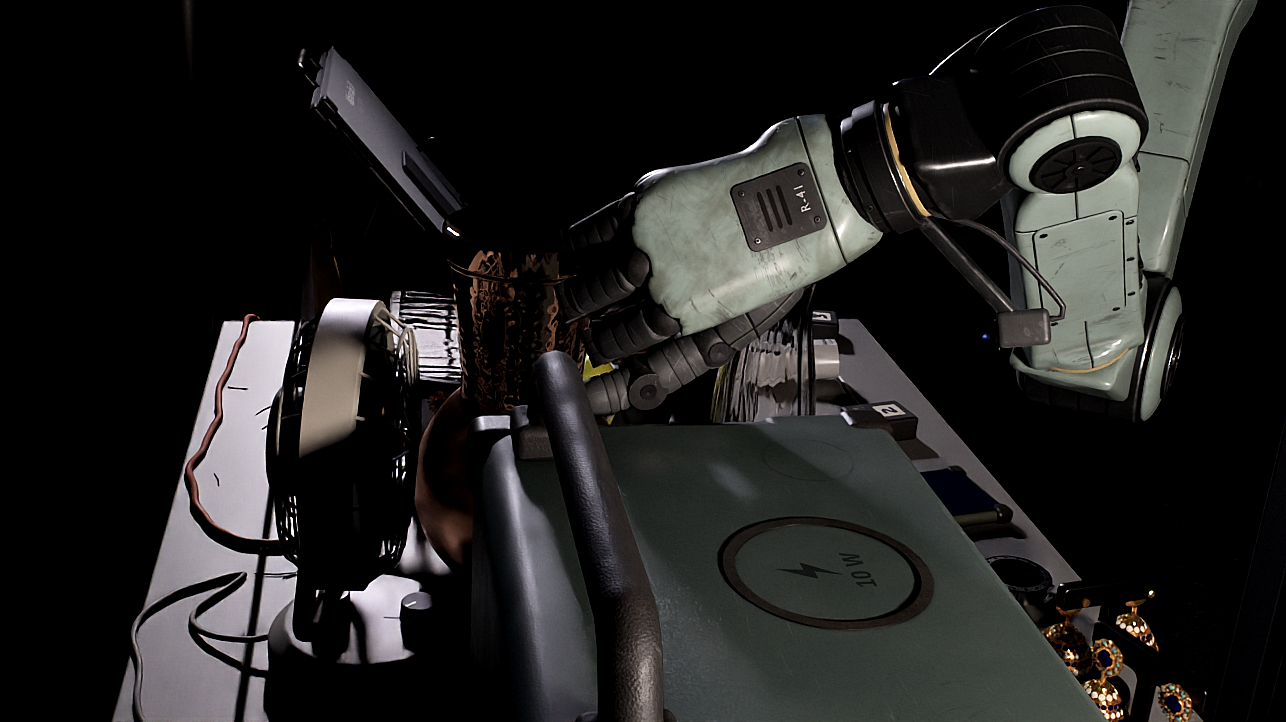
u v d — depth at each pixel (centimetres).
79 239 346.0
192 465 108.2
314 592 75.0
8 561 229.3
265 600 92.4
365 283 361.9
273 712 81.6
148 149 427.4
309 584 74.5
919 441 121.3
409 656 82.9
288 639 83.8
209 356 133.5
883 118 68.2
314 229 125.8
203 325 132.1
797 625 53.8
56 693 198.3
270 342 133.0
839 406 127.3
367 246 389.6
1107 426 199.9
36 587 222.8
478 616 65.9
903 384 132.9
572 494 51.5
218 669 85.1
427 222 182.1
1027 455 210.2
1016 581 97.7
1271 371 343.2
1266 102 359.9
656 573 56.7
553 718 47.8
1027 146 64.4
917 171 66.3
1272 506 120.9
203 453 110.3
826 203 68.8
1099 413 95.2
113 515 245.1
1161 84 95.8
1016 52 65.2
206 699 82.3
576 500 50.9
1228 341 361.0
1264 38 379.8
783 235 69.0
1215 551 257.3
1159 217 93.9
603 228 71.5
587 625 53.0
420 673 82.7
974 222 69.8
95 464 262.0
